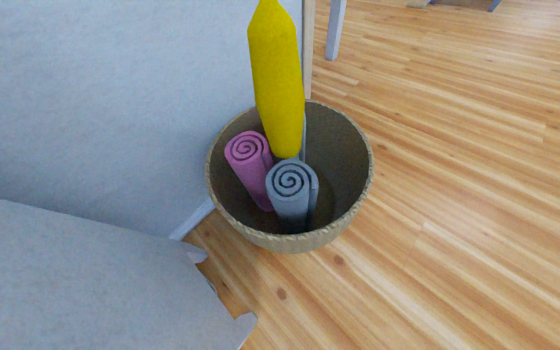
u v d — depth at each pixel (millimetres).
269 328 475
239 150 367
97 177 331
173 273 330
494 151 695
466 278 494
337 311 481
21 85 217
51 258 182
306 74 651
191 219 602
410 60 1070
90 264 212
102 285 202
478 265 507
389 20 1377
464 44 1109
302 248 354
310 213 428
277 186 317
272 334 468
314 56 1193
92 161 312
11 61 204
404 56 1098
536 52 1002
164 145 397
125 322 189
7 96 214
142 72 299
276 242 307
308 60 616
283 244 317
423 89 922
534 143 698
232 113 499
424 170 679
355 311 478
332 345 447
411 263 524
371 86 973
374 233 576
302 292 510
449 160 692
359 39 1261
